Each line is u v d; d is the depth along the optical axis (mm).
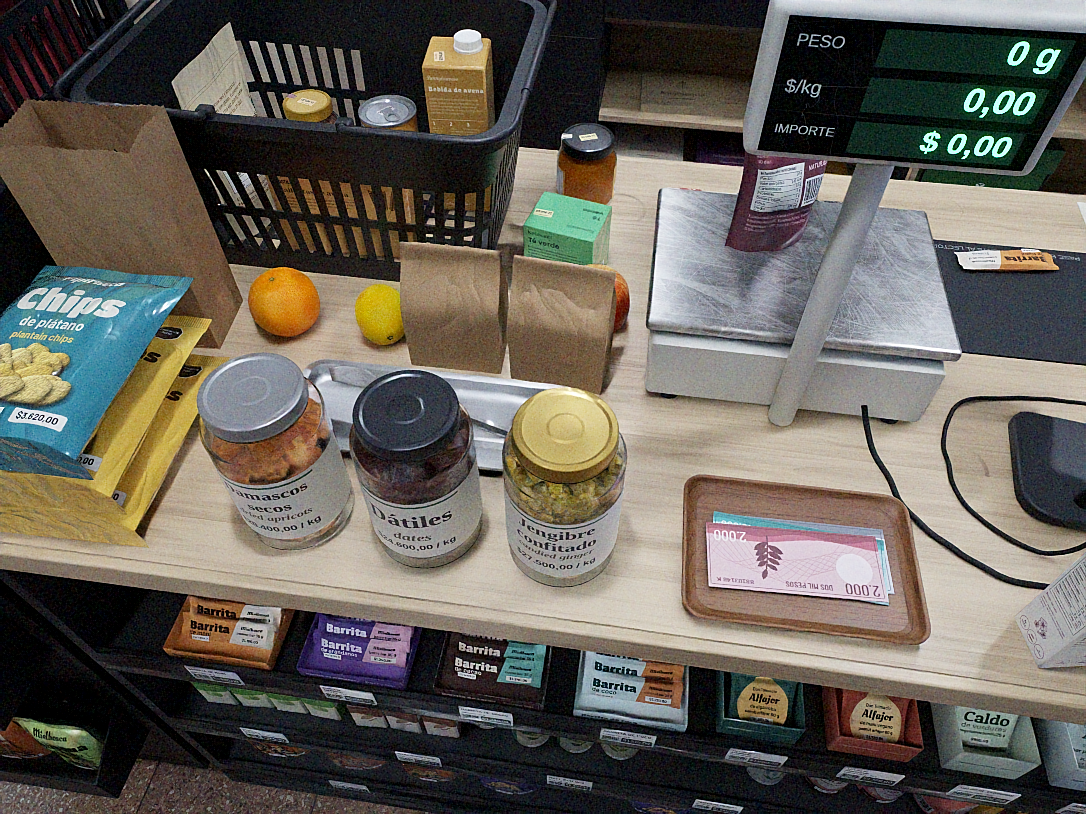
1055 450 780
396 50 1004
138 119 751
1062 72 493
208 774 1484
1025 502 746
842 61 506
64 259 791
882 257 830
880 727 871
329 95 1057
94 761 1163
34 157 703
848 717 880
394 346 887
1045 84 500
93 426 636
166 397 773
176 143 767
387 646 932
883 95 519
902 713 881
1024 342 894
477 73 892
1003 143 532
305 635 971
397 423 598
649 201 1063
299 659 927
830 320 689
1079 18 473
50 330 670
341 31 998
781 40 503
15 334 667
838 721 863
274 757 1314
